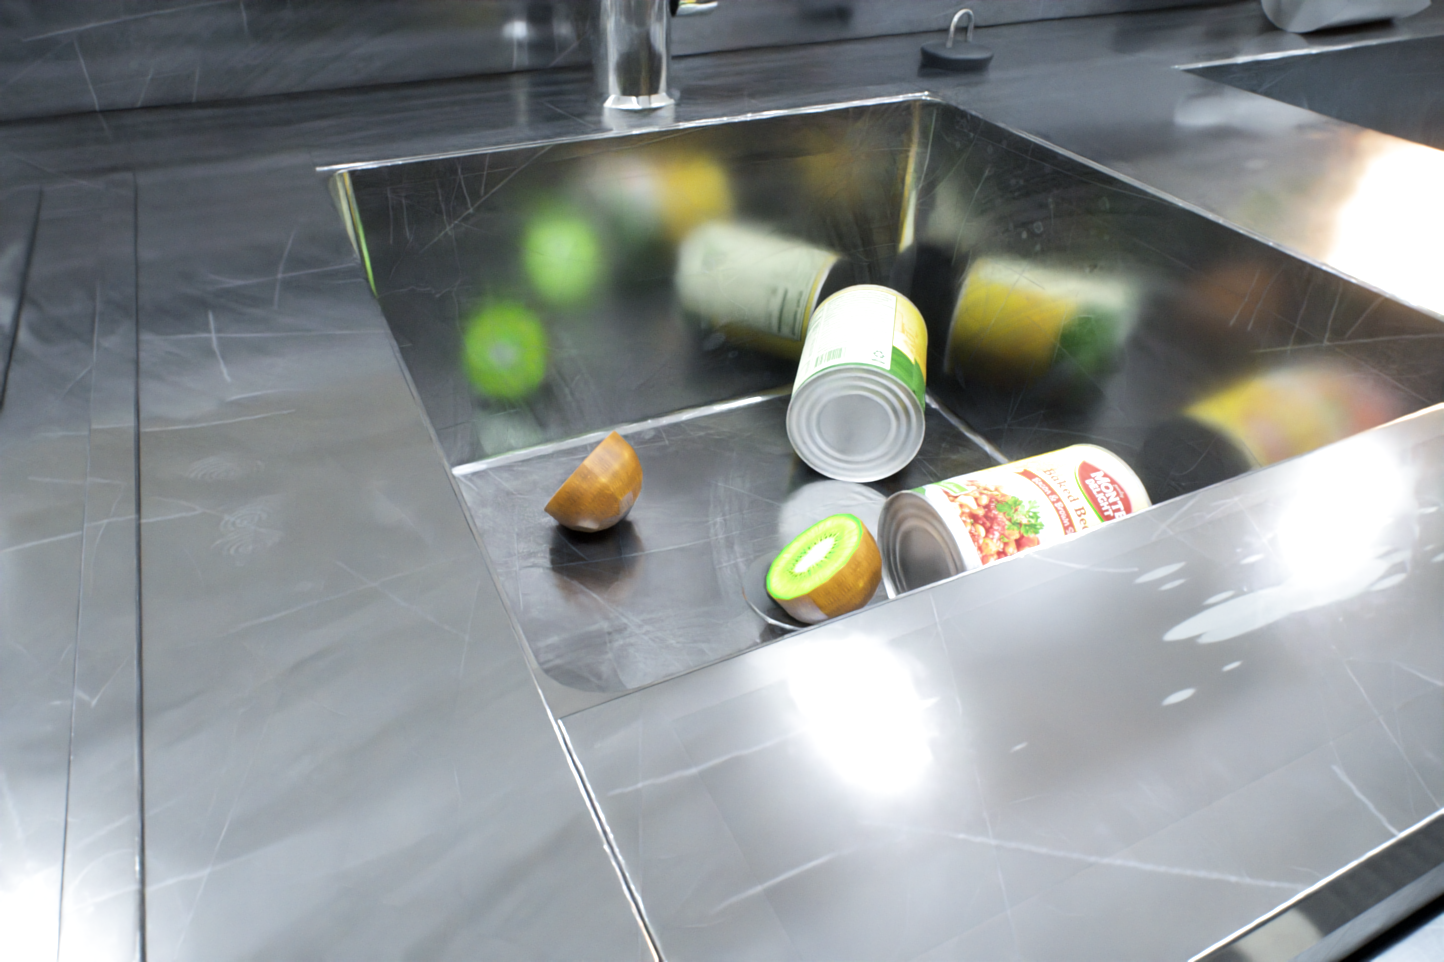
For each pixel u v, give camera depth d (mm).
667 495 537
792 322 601
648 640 448
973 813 173
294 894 158
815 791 176
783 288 583
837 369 512
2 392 278
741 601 471
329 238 370
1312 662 204
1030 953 153
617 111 499
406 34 533
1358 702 196
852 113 537
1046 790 177
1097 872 164
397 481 248
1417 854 185
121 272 338
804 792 176
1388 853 171
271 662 198
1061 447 527
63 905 154
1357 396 371
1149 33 689
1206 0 775
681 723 188
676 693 194
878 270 609
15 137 456
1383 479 258
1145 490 480
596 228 506
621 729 186
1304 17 691
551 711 190
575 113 506
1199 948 154
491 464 555
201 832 167
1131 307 460
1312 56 662
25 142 451
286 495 243
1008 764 182
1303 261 378
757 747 184
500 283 500
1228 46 661
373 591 216
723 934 154
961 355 587
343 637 204
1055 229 492
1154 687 198
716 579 483
